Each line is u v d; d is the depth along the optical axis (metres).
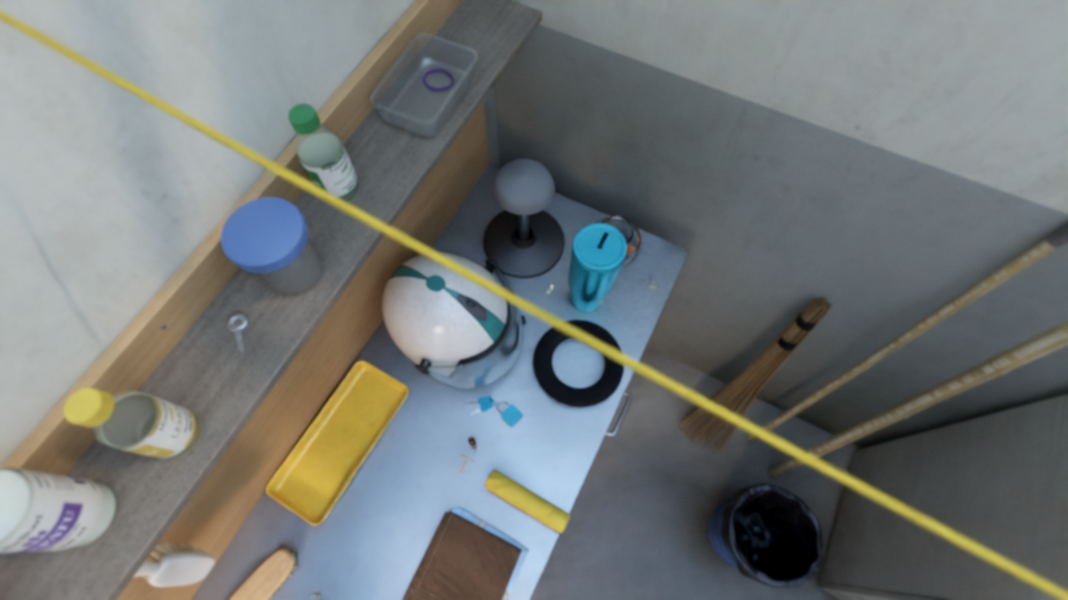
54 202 0.490
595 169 1.310
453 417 1.105
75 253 0.527
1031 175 0.825
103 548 0.574
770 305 1.427
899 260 1.086
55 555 0.572
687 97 1.006
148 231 0.588
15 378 0.529
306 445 1.079
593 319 1.191
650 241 1.270
